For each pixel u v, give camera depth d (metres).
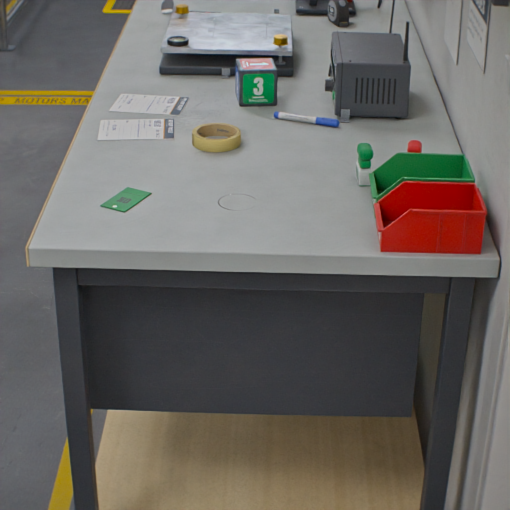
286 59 2.523
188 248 1.753
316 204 1.902
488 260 1.742
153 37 2.734
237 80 2.313
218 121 2.234
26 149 4.358
